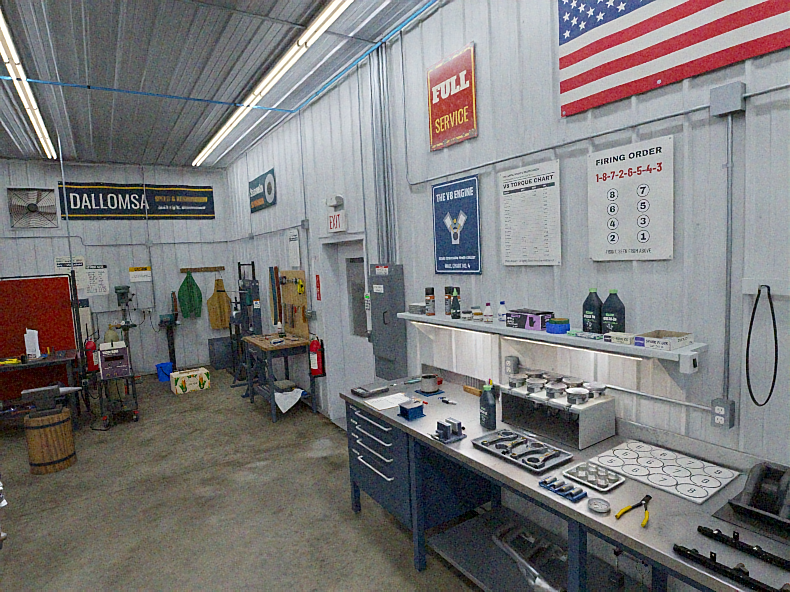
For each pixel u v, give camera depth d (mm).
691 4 1819
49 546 3062
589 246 2337
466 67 2959
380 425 2886
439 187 3302
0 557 2949
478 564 2431
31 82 4090
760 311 1754
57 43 3458
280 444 4684
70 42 3459
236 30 3451
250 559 2866
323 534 3102
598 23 2150
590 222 2319
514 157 2679
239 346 8057
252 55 3896
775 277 1703
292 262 5930
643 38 2002
